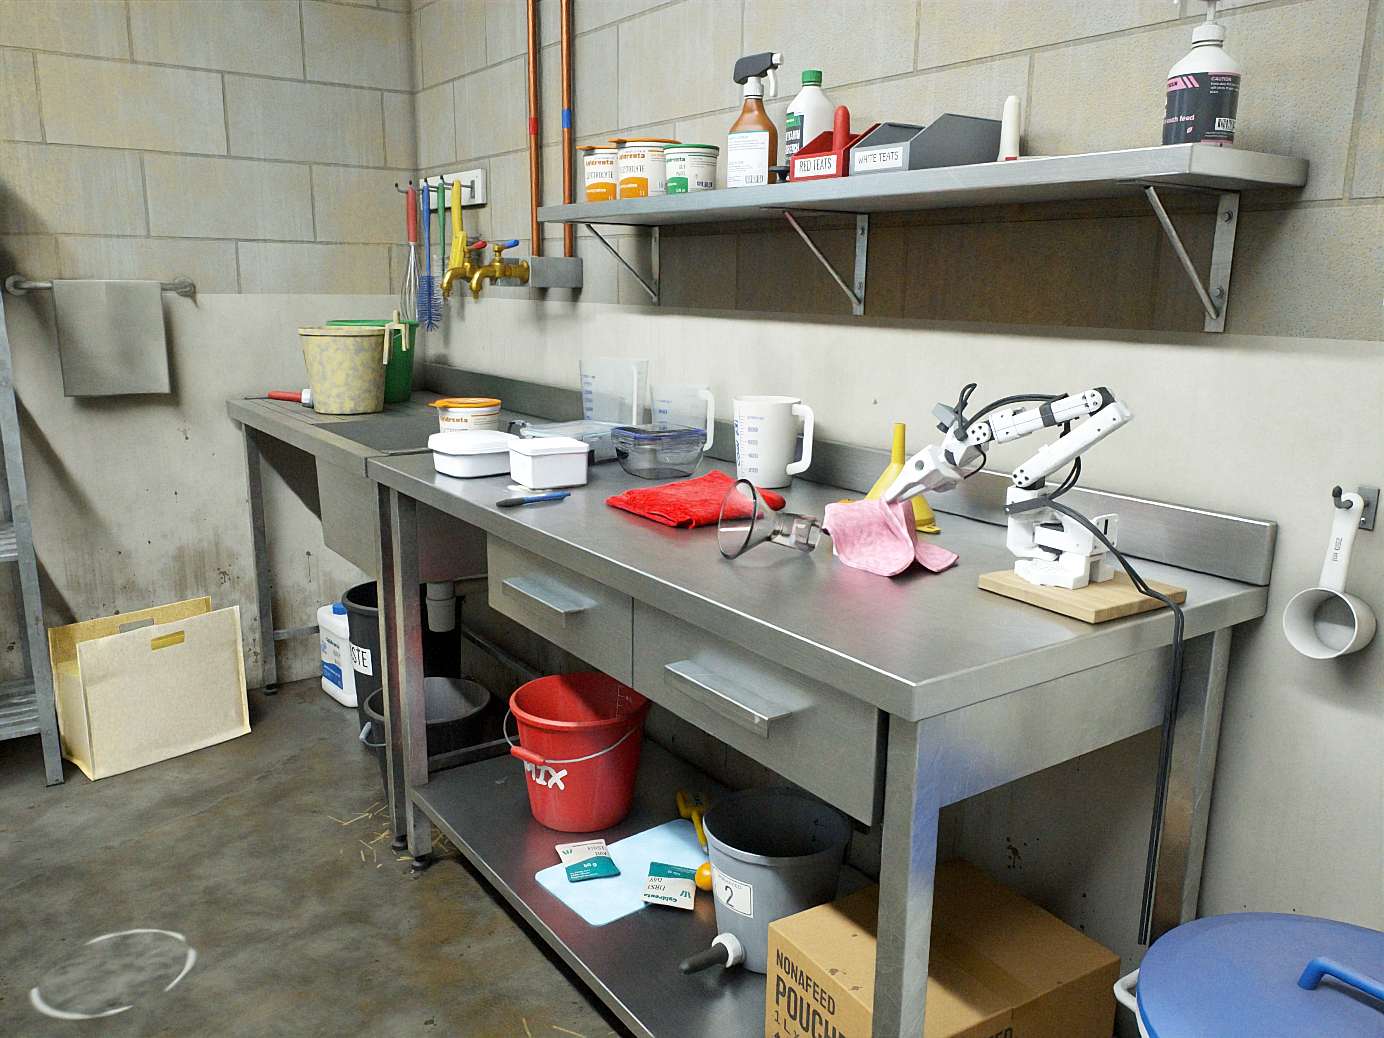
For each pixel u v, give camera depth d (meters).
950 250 1.692
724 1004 1.633
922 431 1.785
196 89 2.990
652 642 1.413
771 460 1.903
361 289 3.349
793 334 2.019
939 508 1.747
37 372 2.903
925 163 1.463
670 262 2.317
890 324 1.815
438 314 3.272
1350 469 1.251
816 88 1.746
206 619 2.921
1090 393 1.227
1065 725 1.259
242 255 3.137
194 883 2.305
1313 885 1.343
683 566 1.391
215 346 3.142
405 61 3.294
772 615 1.192
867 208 1.720
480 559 2.470
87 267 2.923
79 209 2.887
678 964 1.727
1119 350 1.474
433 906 2.233
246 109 3.070
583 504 1.766
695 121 2.187
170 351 3.077
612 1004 1.654
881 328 1.833
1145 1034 1.066
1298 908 1.362
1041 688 1.218
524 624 1.727
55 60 2.794
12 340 2.857
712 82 2.127
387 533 2.288
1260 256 1.305
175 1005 1.920
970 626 1.164
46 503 2.973
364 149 3.275
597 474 2.039
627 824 2.169
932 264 1.725
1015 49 1.552
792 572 1.370
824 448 1.956
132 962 2.038
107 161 2.902
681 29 2.188
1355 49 1.195
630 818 2.193
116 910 2.203
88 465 3.014
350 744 2.999
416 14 3.244
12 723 2.725
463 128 3.073
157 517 3.141
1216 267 1.347
